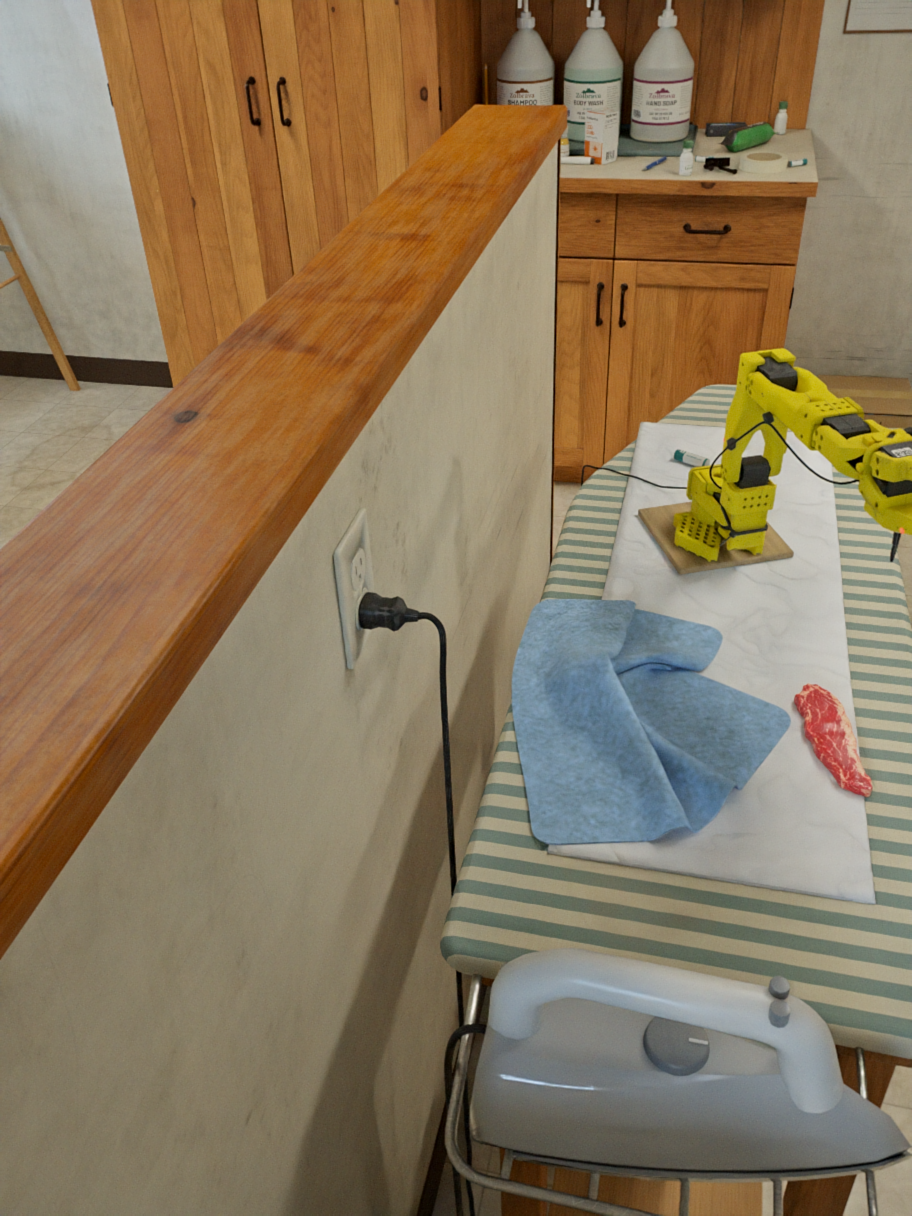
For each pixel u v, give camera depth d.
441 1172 1.532
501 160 1.314
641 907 0.839
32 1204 0.485
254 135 2.765
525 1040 0.685
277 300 0.935
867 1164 0.683
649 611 1.153
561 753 0.976
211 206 2.904
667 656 1.057
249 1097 0.742
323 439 0.715
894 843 0.883
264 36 2.619
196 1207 0.671
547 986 0.654
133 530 0.624
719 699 1.028
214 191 2.878
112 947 0.529
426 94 2.607
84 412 3.702
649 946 0.809
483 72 2.980
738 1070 0.664
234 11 2.602
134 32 2.687
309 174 2.789
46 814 0.442
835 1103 0.654
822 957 0.797
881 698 1.030
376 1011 1.071
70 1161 0.513
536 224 1.487
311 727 0.784
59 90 3.311
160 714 0.526
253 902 0.708
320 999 0.880
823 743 0.963
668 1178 0.682
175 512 0.639
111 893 0.522
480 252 1.109
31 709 0.495
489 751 1.576
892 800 0.922
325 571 0.777
